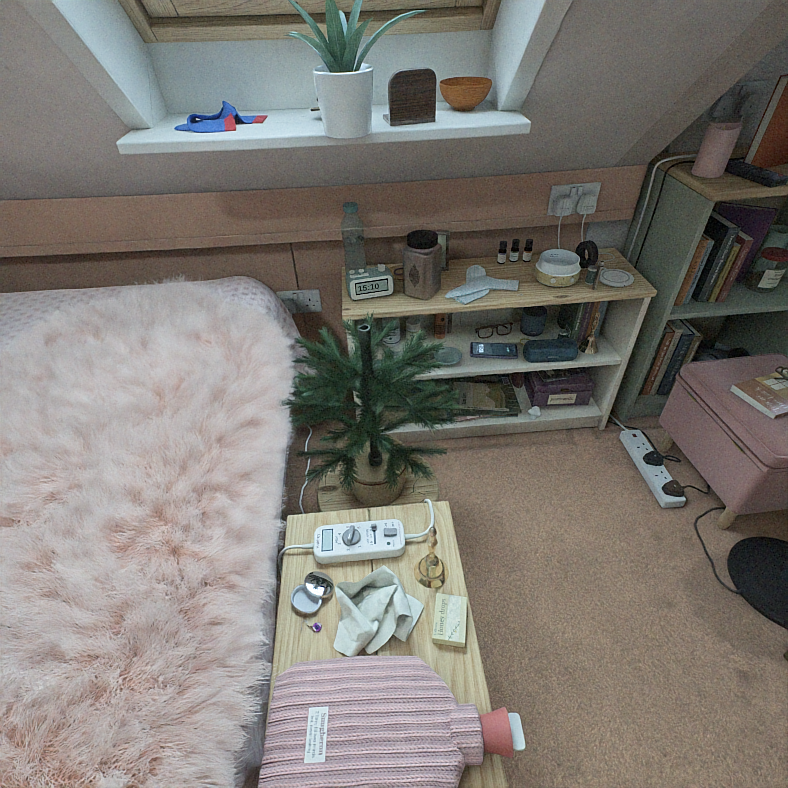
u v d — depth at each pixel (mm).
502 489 1622
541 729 1123
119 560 706
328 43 967
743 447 1327
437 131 1066
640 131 1316
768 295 1608
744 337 1886
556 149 1365
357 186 1465
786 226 1656
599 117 1232
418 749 670
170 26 1091
